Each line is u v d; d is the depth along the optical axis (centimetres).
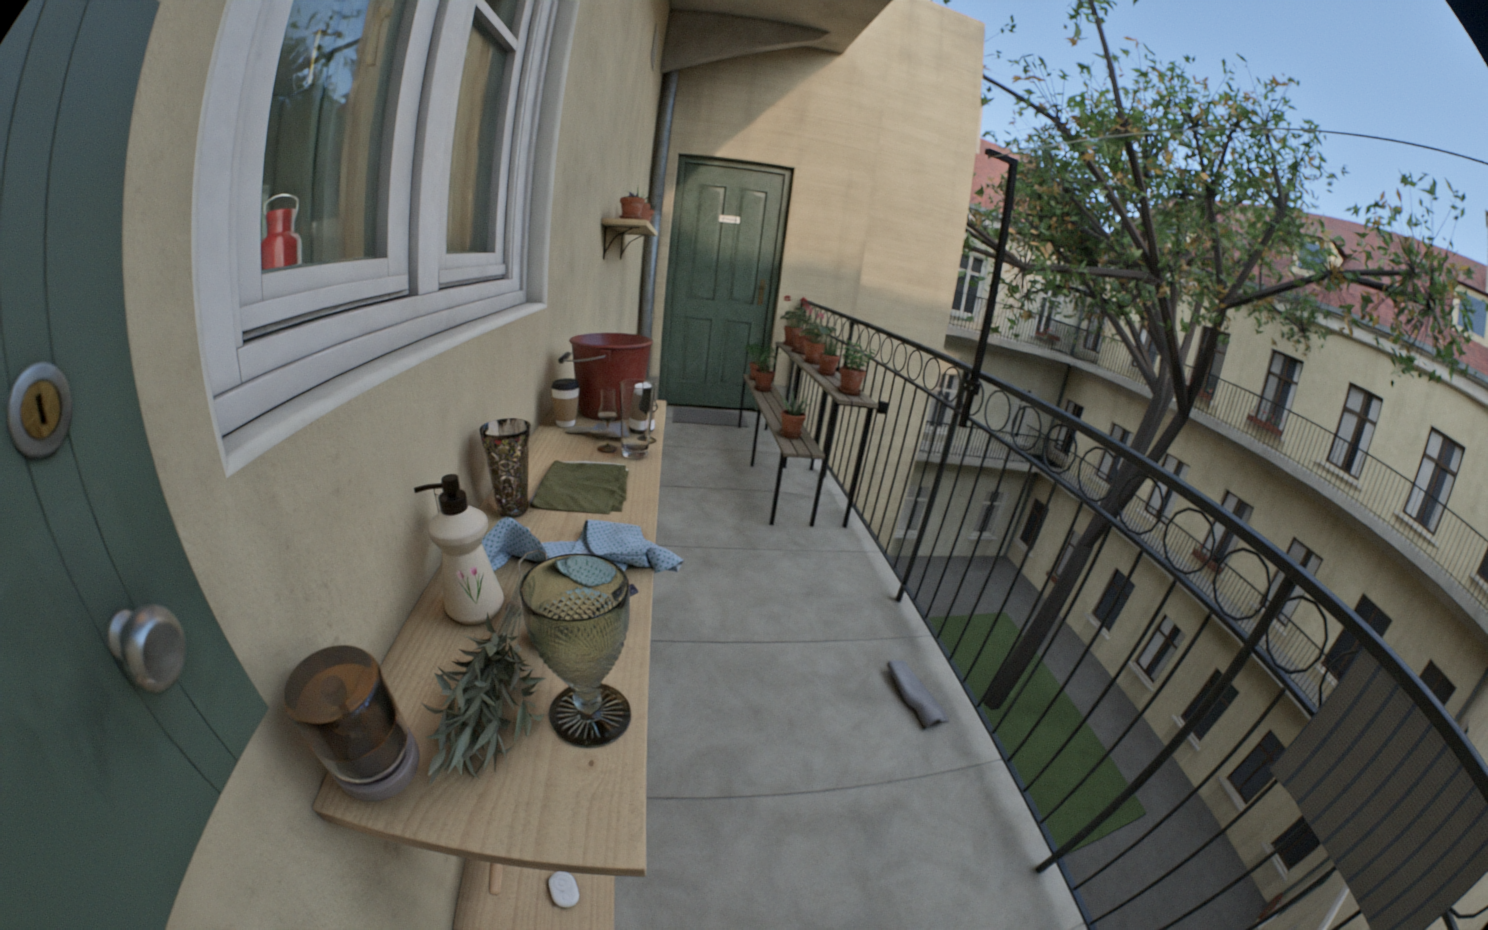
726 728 135.4
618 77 131.5
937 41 294.0
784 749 130.2
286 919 16.5
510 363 83.4
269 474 25.4
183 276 13.8
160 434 14.3
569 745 38.5
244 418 25.5
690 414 395.4
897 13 280.1
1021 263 423.9
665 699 142.8
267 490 25.2
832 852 100.7
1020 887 86.6
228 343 22.9
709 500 265.4
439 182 52.5
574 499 77.5
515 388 88.2
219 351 22.0
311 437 30.5
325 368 36.1
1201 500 65.8
